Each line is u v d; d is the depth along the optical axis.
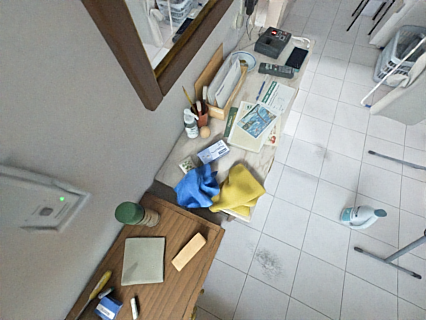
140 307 0.441
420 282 1.154
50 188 0.240
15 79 0.202
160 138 0.537
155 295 0.449
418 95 1.281
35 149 0.243
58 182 0.265
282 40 0.799
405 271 1.155
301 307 1.099
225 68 0.645
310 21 2.187
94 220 0.404
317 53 1.975
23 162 0.237
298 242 1.239
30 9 0.194
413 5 1.611
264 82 0.737
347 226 1.278
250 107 0.691
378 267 1.181
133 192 0.513
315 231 1.266
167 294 0.450
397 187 1.386
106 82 0.298
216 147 0.606
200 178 0.536
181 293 0.450
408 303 1.113
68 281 0.409
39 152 0.248
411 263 1.192
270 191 1.382
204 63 0.613
